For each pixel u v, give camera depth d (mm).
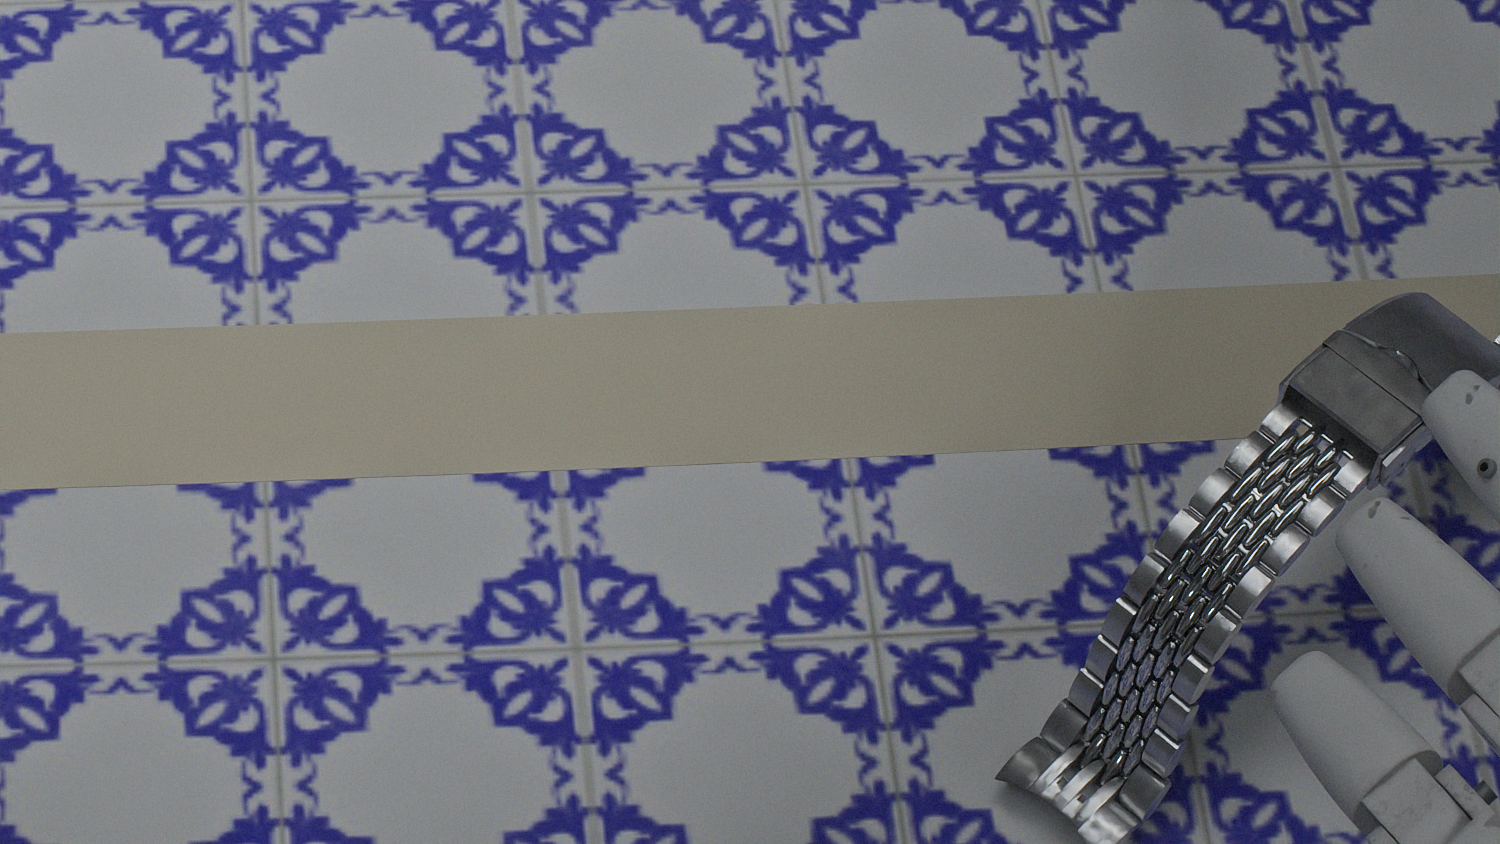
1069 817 637
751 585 676
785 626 671
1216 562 622
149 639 672
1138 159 736
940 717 658
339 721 661
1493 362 637
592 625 672
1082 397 700
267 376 707
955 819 645
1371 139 738
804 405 701
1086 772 639
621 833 645
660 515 686
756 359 707
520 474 692
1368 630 667
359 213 731
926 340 709
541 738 658
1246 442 627
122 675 667
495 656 668
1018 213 728
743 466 693
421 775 653
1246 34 755
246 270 723
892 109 745
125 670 668
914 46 755
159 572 681
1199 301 714
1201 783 648
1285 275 717
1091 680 639
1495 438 536
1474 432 538
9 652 670
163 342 712
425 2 764
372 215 730
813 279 719
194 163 739
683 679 664
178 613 675
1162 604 624
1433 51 752
